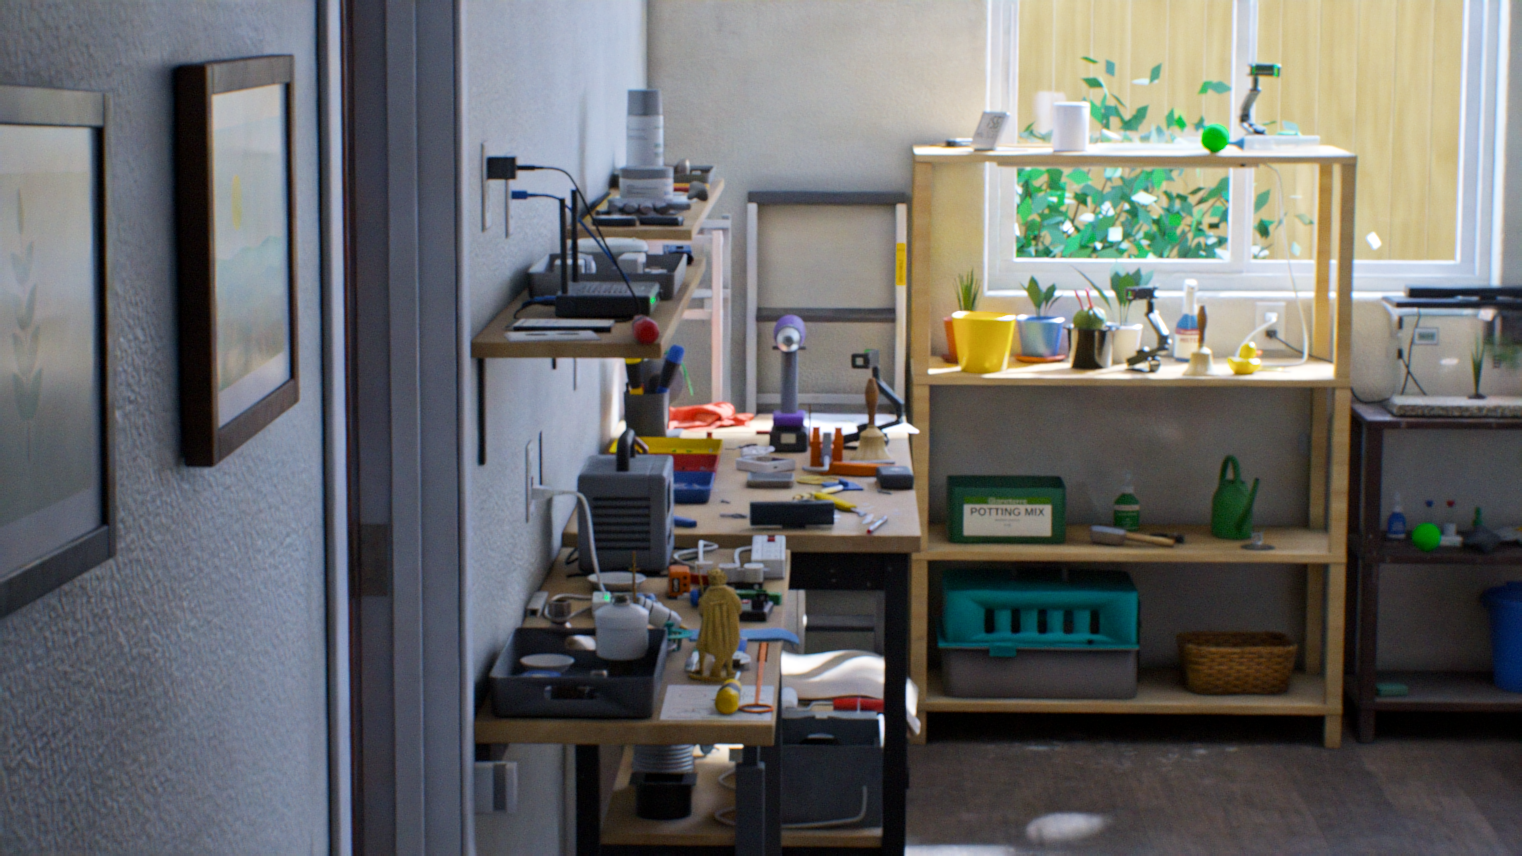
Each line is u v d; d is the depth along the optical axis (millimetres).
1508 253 7565
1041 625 7647
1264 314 7594
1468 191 7675
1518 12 7488
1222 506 7466
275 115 2506
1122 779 7043
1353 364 7611
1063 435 7651
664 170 5727
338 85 2868
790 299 7623
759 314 7502
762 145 7574
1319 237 7511
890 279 7610
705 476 5810
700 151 7580
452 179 3811
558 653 4364
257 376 2439
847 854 5421
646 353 3972
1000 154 7165
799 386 7651
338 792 2912
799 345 6205
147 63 2135
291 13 2691
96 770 2003
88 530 1894
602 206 5838
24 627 1824
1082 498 7671
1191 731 7500
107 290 1917
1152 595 7699
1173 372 7320
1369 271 7707
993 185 7663
